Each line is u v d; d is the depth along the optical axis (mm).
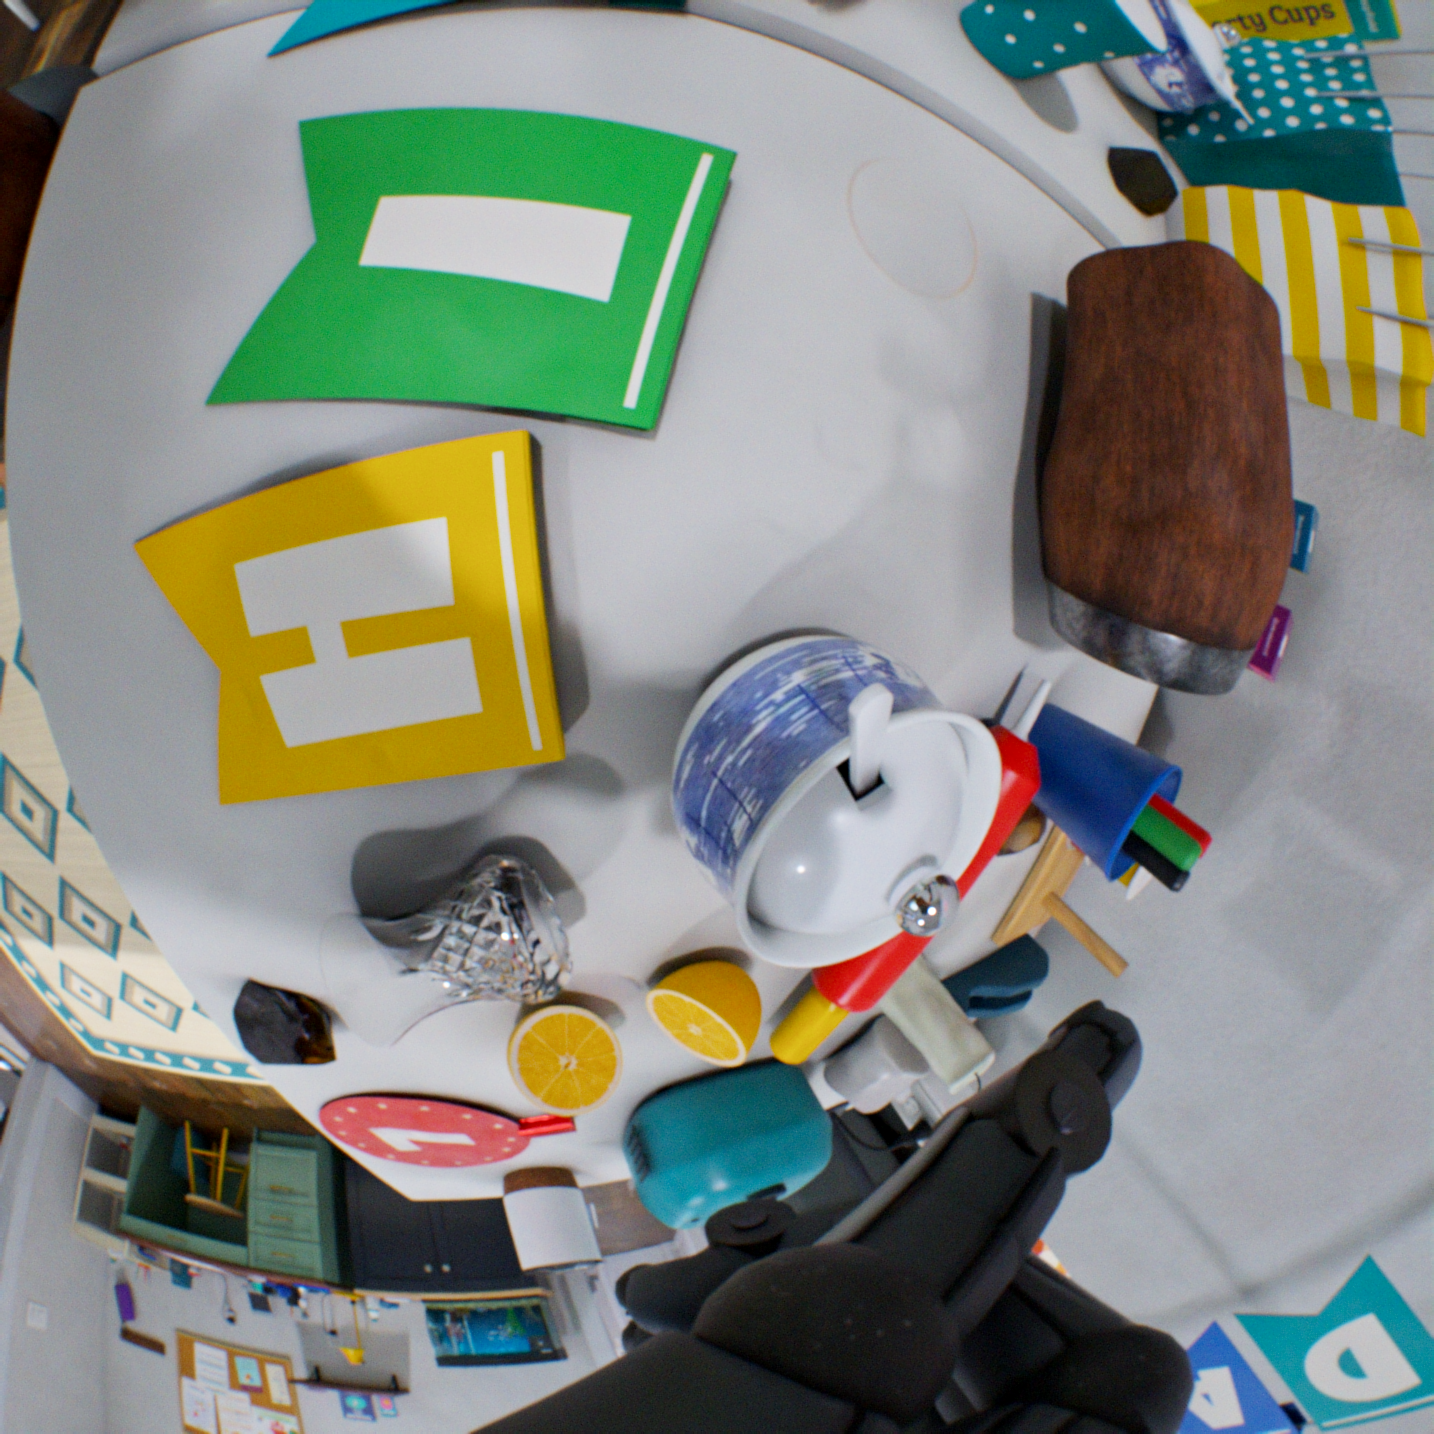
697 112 96
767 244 131
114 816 116
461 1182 351
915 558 211
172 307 62
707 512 172
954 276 154
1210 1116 256
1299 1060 188
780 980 319
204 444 93
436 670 149
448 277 99
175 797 130
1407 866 135
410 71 52
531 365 120
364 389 106
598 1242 3537
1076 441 160
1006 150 126
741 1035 229
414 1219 1214
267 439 104
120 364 60
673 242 111
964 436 192
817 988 292
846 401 169
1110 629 174
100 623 92
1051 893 417
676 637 189
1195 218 135
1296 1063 190
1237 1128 221
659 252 112
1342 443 163
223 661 121
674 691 198
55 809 505
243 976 173
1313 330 103
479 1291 1014
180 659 115
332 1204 1110
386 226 83
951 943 401
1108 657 180
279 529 112
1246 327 82
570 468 149
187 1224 673
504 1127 298
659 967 268
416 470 120
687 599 184
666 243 111
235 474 103
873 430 178
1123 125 113
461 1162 316
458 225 91
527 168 87
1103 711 338
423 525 128
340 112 52
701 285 133
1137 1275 231
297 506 112
